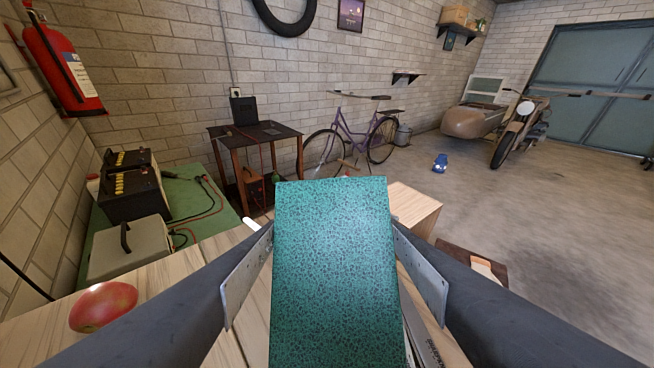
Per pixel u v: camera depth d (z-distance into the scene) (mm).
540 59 4357
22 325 313
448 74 4337
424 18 3076
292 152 2491
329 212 118
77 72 1002
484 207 2176
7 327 310
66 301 346
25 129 715
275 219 121
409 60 3258
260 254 101
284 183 126
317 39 2105
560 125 4484
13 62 811
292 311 106
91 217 892
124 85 1357
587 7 3654
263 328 325
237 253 86
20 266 486
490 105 3785
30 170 656
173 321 51
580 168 3244
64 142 969
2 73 714
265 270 415
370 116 3195
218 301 65
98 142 1386
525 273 1474
